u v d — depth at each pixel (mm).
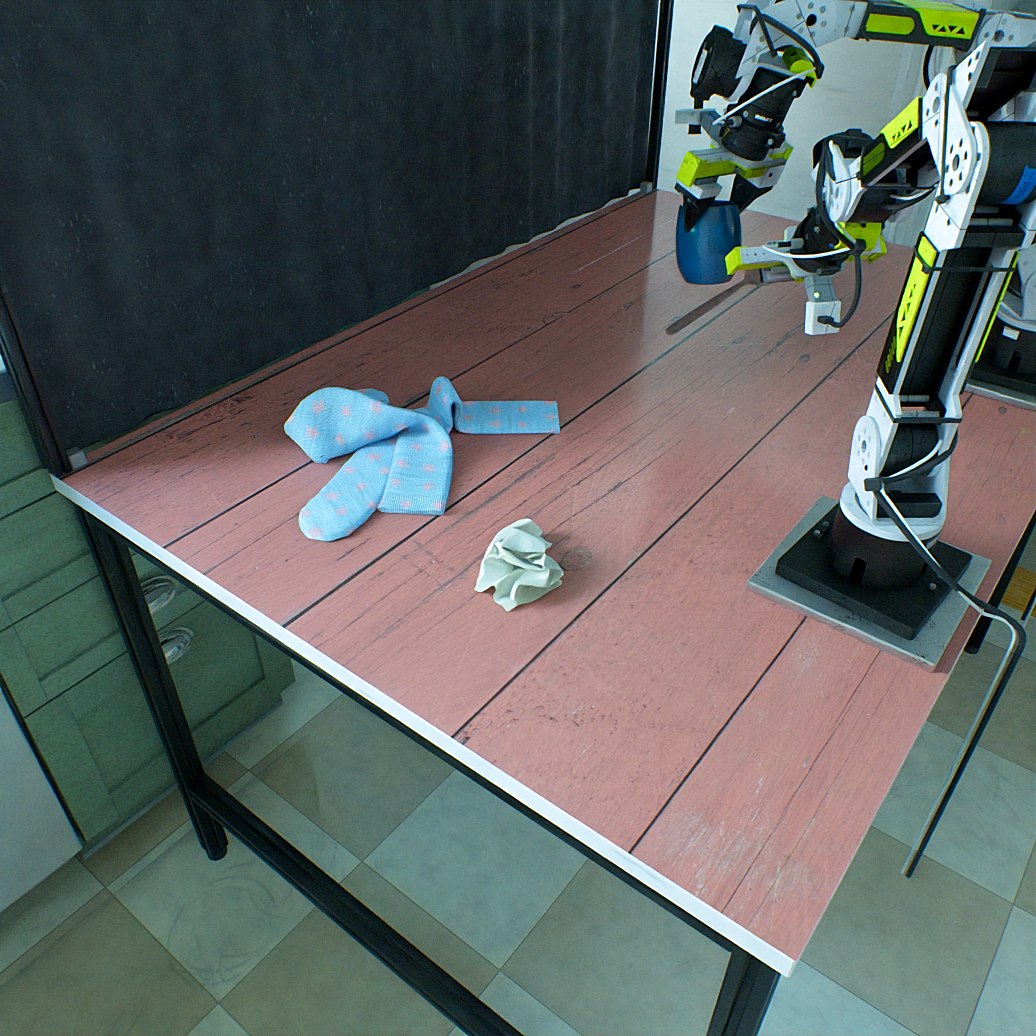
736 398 1187
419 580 898
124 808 1461
